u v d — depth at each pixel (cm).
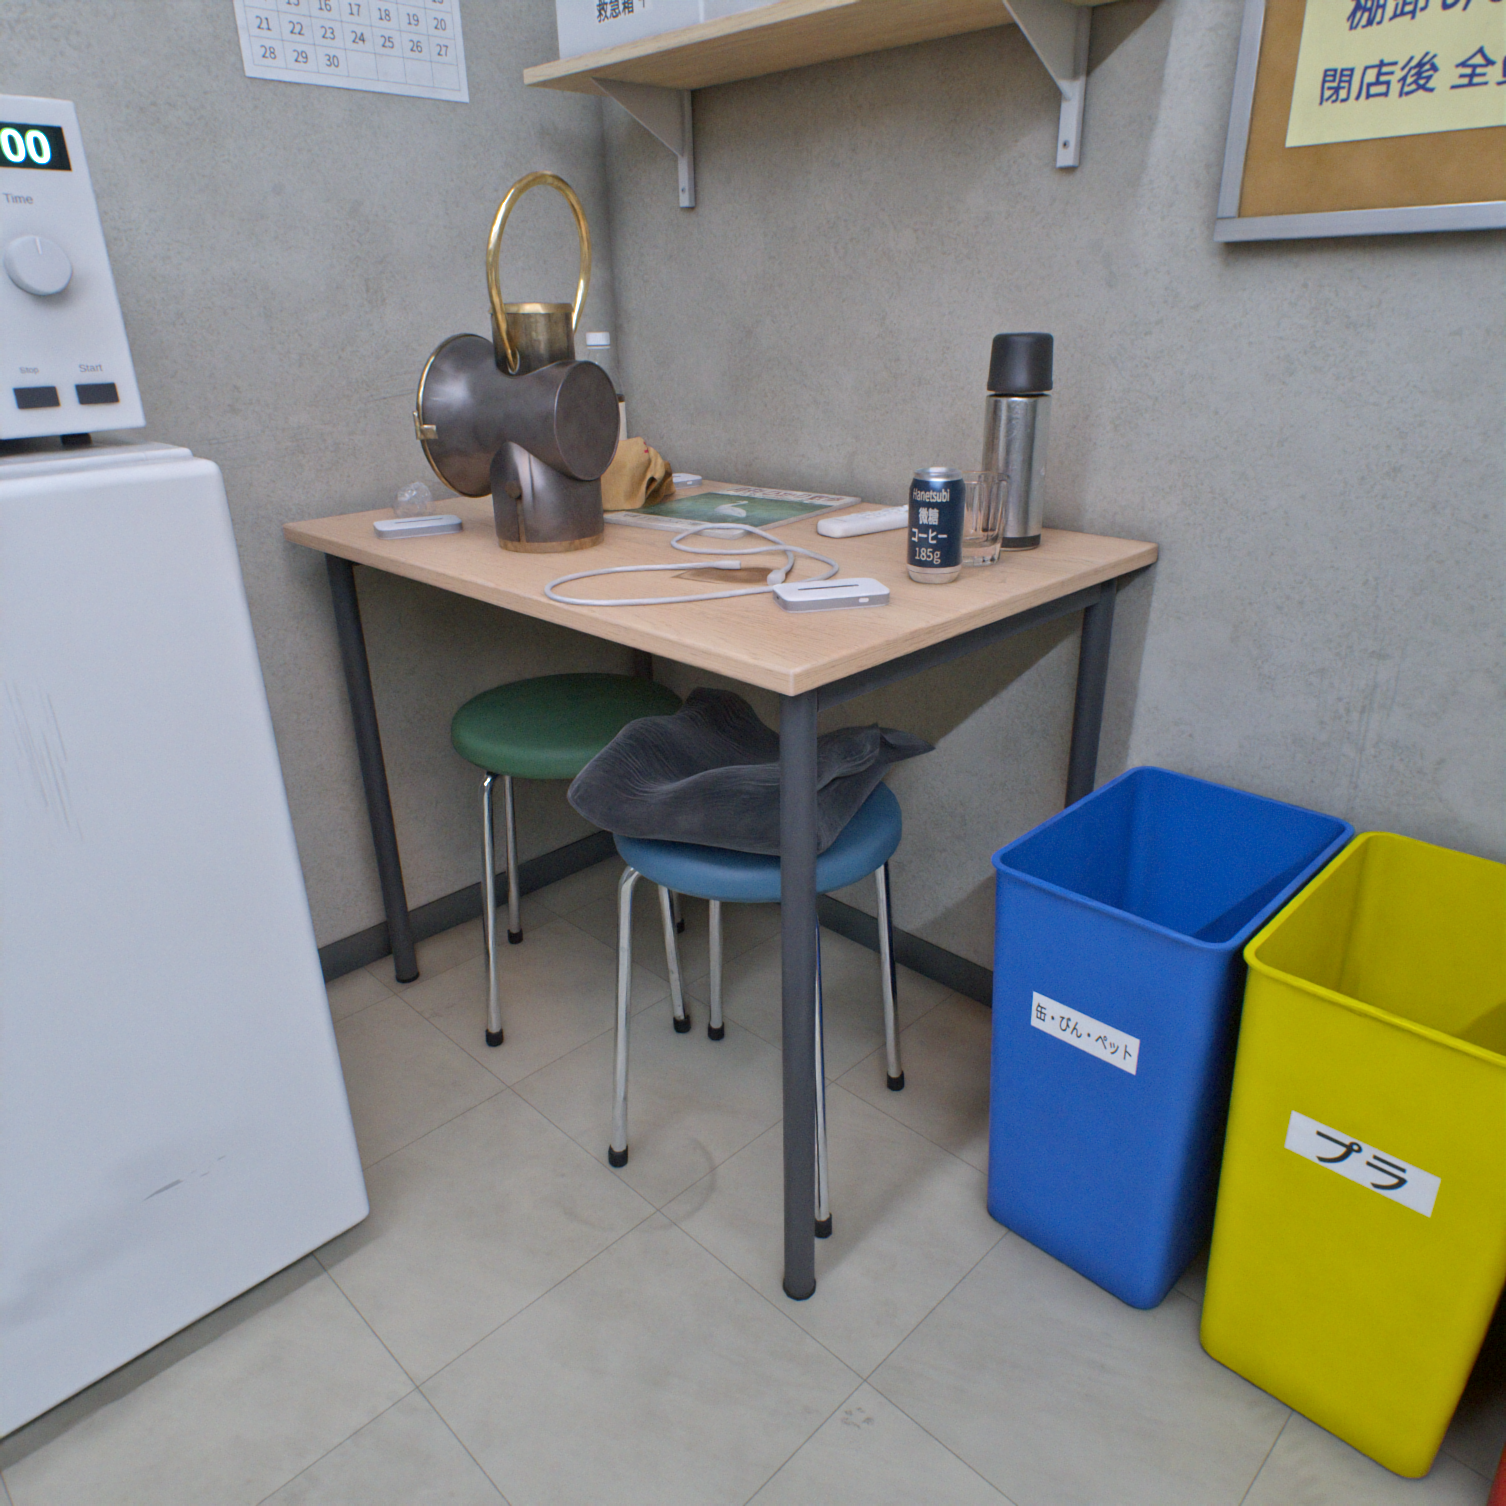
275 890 100.2
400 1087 143.9
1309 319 103.6
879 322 137.9
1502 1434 97.8
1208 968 92.1
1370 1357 92.4
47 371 87.0
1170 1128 99.9
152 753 89.4
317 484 146.1
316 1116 109.6
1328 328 102.7
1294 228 99.9
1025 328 124.2
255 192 131.7
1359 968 114.0
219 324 132.6
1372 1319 91.1
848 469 148.2
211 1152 102.4
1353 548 106.5
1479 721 103.1
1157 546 119.7
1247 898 120.9
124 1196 97.5
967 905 155.5
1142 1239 106.4
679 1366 105.5
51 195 84.3
